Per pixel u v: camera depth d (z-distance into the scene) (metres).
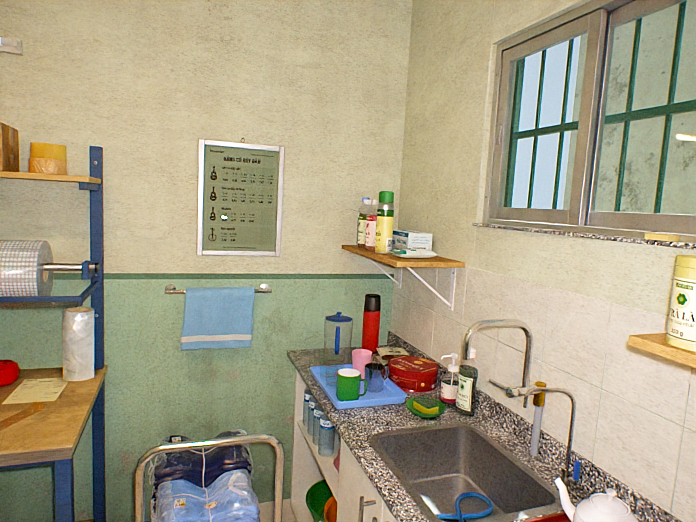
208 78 1.859
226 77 1.881
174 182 1.867
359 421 1.454
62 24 1.675
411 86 2.094
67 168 1.642
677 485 0.952
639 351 1.036
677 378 0.955
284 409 2.143
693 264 0.680
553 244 1.285
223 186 1.924
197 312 1.881
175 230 1.891
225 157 1.911
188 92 1.842
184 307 1.861
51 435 1.306
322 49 1.994
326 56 2.003
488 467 1.363
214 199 1.918
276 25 1.919
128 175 1.809
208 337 1.904
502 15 1.502
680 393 0.949
